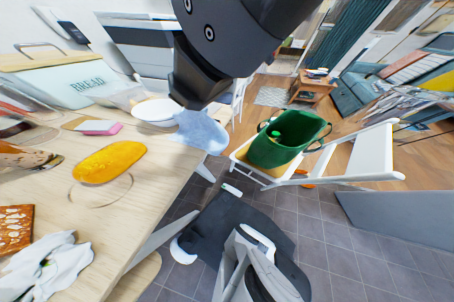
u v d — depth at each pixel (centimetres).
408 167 109.9
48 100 33.2
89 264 13.7
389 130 28.0
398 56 212.2
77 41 39.7
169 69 52.2
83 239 15.2
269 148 33.4
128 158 21.4
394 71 158.2
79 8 39.8
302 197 86.8
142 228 16.2
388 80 158.9
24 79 26.1
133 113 26.4
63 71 30.3
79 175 17.8
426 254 67.1
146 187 20.2
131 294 21.5
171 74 11.2
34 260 11.9
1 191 18.8
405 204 53.1
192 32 6.7
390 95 83.2
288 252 52.7
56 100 31.5
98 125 27.2
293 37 383.0
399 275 60.9
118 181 20.7
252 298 17.2
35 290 11.5
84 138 27.6
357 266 62.7
